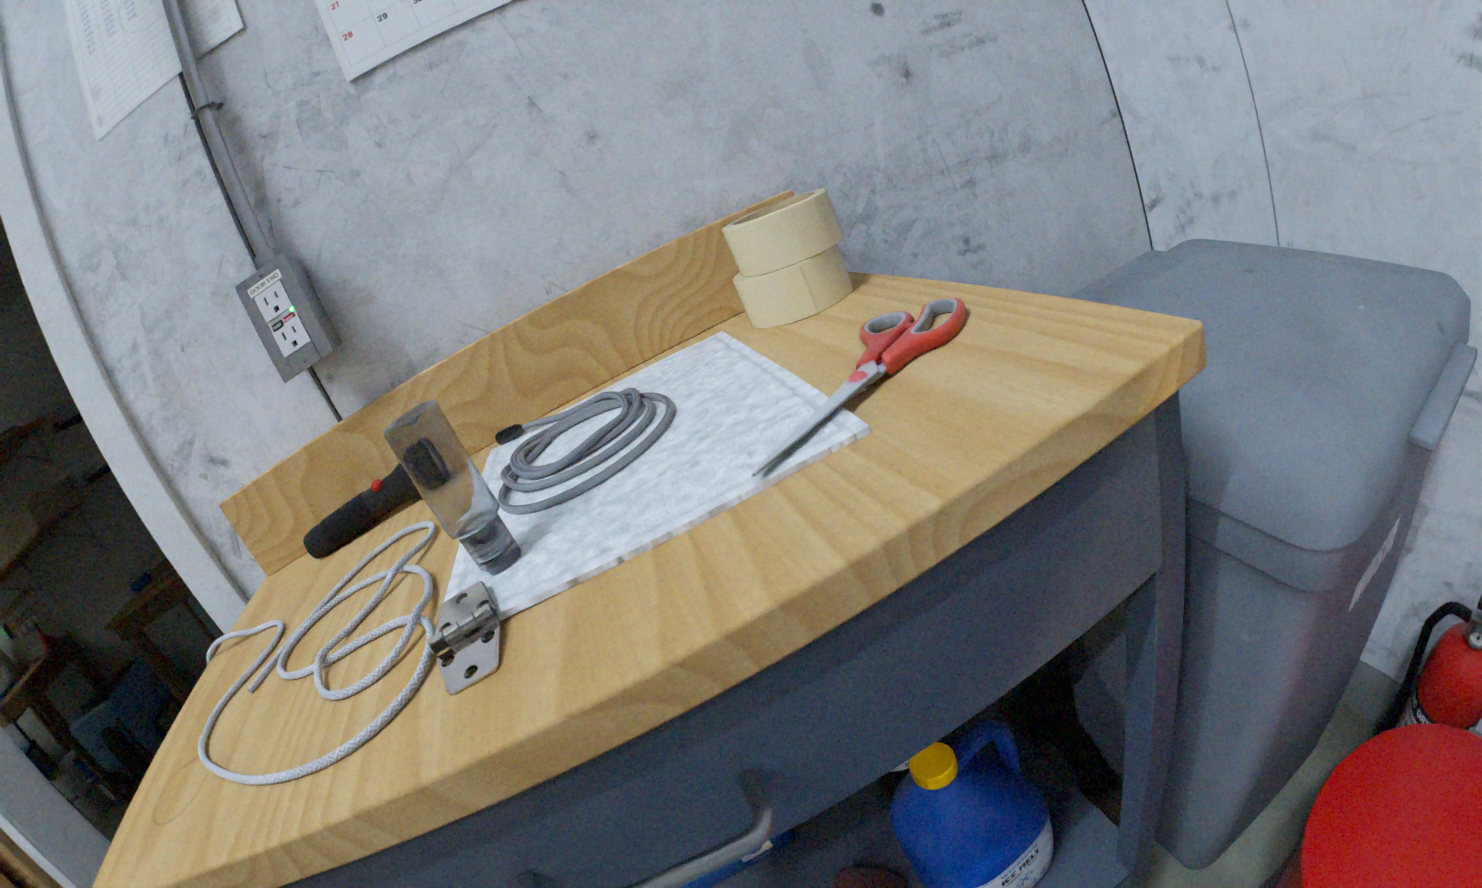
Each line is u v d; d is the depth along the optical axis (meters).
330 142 0.498
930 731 0.294
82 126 0.371
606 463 0.416
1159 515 0.309
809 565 0.243
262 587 0.550
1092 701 0.782
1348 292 0.405
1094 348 0.296
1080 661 0.763
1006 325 0.366
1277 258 0.518
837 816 0.799
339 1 0.449
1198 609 0.476
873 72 0.651
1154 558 0.319
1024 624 0.293
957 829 0.506
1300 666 0.394
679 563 0.282
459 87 0.526
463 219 0.569
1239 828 0.625
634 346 0.640
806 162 0.661
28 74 0.310
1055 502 0.274
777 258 0.532
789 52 0.616
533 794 0.232
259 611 0.482
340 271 0.541
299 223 0.511
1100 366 0.278
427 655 0.283
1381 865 0.301
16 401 1.706
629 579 0.286
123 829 0.226
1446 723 0.416
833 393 0.380
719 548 0.280
